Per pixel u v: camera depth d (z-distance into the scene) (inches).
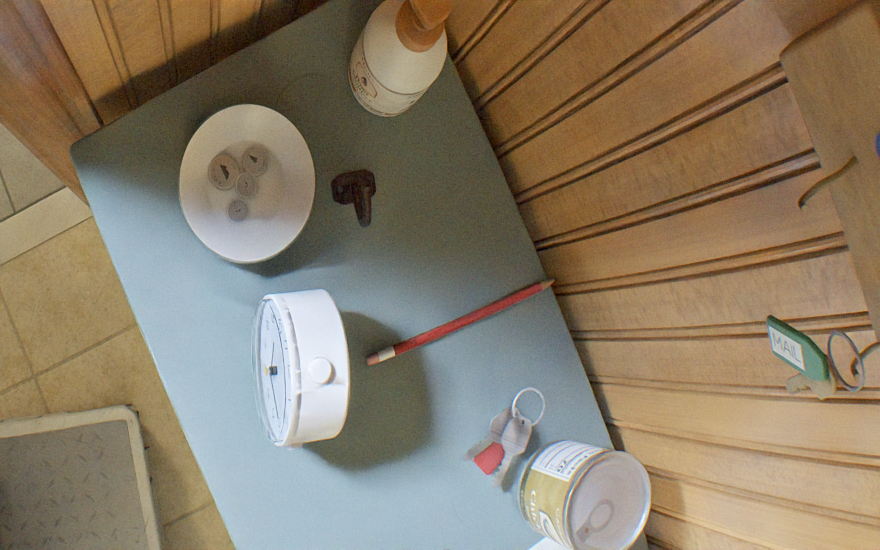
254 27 31.04
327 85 28.15
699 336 19.07
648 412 23.02
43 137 28.88
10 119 26.21
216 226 26.68
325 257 26.86
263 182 27.16
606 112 20.59
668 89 17.38
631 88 18.99
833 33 10.84
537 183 26.48
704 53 15.59
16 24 19.93
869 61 10.12
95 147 27.87
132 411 50.27
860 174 10.92
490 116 28.44
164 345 26.35
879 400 11.99
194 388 26.00
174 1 24.42
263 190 27.10
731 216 16.19
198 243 27.07
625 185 20.75
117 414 50.16
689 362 19.72
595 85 20.75
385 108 26.60
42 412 56.24
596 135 21.52
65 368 56.95
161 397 56.36
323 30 28.58
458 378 25.78
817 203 13.02
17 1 18.58
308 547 24.66
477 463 24.97
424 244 26.85
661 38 17.13
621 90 19.49
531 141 25.84
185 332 26.43
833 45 10.91
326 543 24.67
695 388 19.70
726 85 15.14
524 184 27.53
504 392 25.59
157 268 26.92
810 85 11.76
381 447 25.36
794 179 13.61
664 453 22.54
